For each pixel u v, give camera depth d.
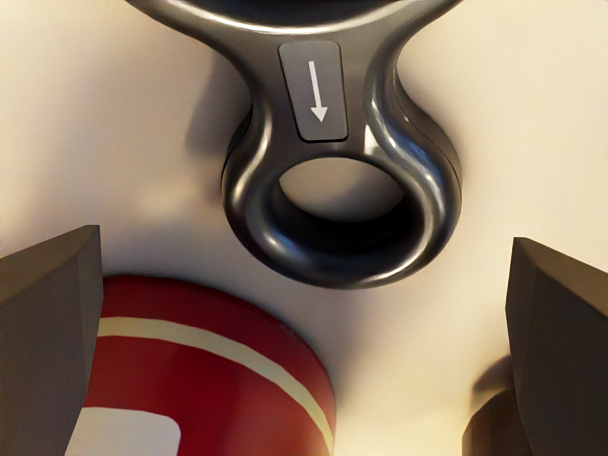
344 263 0.268
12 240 0.291
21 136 0.269
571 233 0.272
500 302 0.288
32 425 0.134
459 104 0.252
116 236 0.286
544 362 0.142
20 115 0.265
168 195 0.276
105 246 0.289
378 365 0.307
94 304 0.156
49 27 0.250
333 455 0.313
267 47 0.231
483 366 0.303
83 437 0.262
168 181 0.274
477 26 0.239
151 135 0.265
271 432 0.277
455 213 0.256
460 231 0.275
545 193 0.265
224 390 0.276
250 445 0.272
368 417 0.320
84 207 0.281
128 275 0.295
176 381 0.273
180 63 0.252
